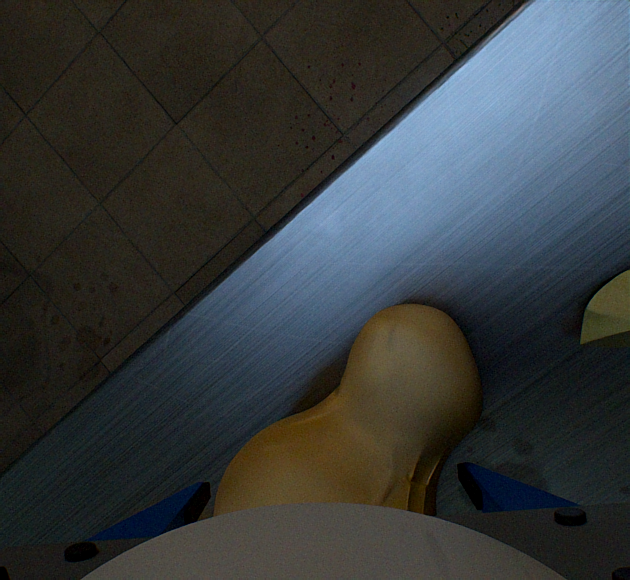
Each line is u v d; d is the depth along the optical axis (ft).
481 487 0.690
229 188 3.885
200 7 3.739
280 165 3.793
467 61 0.806
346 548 0.204
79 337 4.283
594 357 0.832
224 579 0.187
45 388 4.408
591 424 0.847
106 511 1.036
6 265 4.312
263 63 3.714
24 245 4.256
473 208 0.834
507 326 0.850
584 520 0.456
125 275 4.133
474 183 0.828
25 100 4.079
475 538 0.236
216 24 3.735
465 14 3.438
